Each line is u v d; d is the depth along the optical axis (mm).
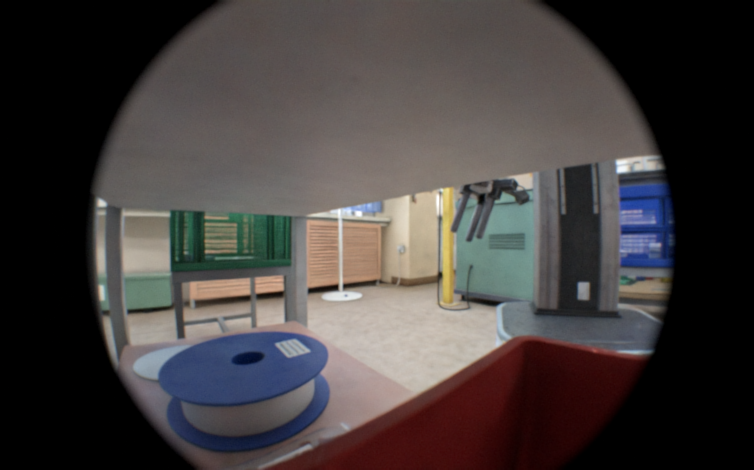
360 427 113
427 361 1024
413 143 215
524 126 175
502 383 186
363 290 2562
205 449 259
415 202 2716
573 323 667
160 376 303
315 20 86
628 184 1124
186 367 339
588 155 225
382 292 2457
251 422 297
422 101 148
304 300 839
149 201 463
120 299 522
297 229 824
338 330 1400
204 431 288
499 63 110
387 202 3021
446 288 1967
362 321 1561
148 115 142
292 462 89
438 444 134
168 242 1869
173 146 200
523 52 100
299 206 593
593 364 178
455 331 1373
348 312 1762
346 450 98
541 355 210
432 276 3004
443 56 108
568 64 103
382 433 110
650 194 734
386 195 457
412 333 1351
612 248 694
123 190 347
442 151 234
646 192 745
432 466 130
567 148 212
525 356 215
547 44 93
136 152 202
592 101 132
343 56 108
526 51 99
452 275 1975
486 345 1168
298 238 826
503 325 687
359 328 1434
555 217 763
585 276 727
